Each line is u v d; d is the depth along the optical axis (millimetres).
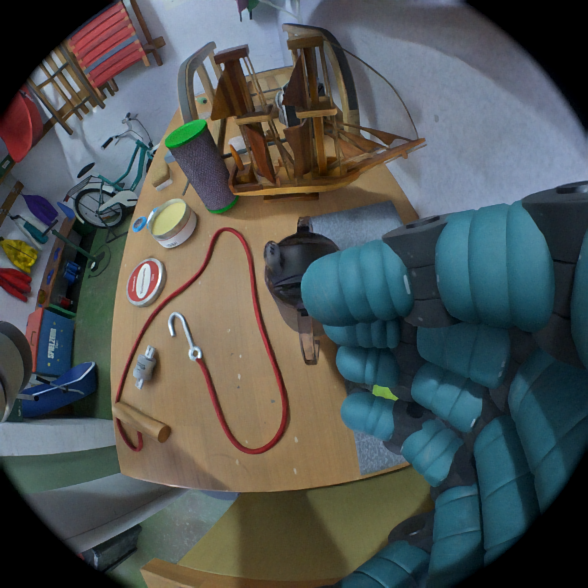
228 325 294
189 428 248
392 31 164
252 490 208
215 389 264
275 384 256
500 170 138
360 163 279
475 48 82
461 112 152
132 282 338
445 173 227
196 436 243
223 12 601
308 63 155
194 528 734
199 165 274
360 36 235
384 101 290
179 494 467
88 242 1724
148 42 578
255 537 193
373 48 228
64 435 591
